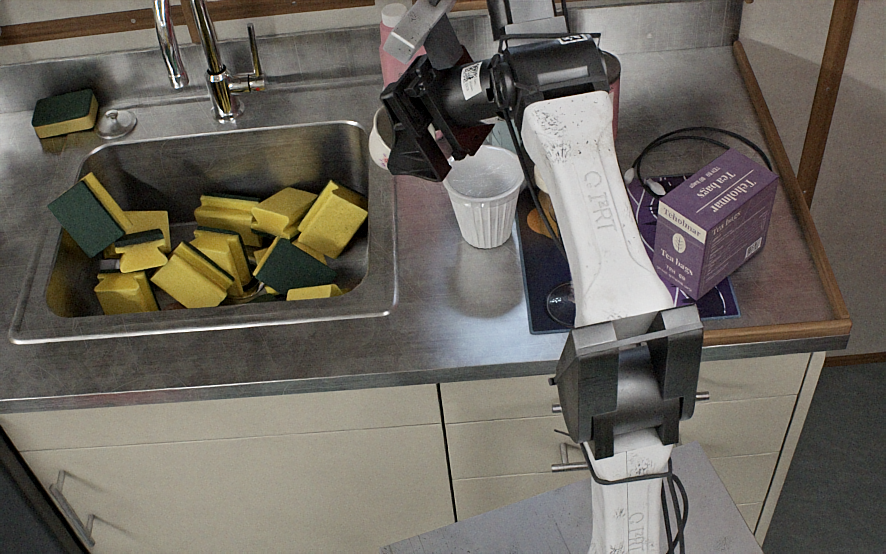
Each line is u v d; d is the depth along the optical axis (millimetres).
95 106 1652
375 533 1649
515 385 1367
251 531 1633
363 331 1317
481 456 1491
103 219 1475
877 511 2066
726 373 1364
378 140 1014
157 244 1492
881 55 1679
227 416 1398
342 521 1617
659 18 1603
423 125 941
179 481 1517
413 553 1128
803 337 1249
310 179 1670
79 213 1475
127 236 1535
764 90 1730
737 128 1512
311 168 1654
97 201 1466
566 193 765
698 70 1609
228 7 1575
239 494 1548
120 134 1613
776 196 1414
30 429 1409
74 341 1346
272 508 1582
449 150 1531
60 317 1373
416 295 1350
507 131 1466
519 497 1580
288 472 1506
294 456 1475
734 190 1249
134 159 1631
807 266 1326
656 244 1304
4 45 1606
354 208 1544
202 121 1623
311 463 1490
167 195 1683
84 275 1544
